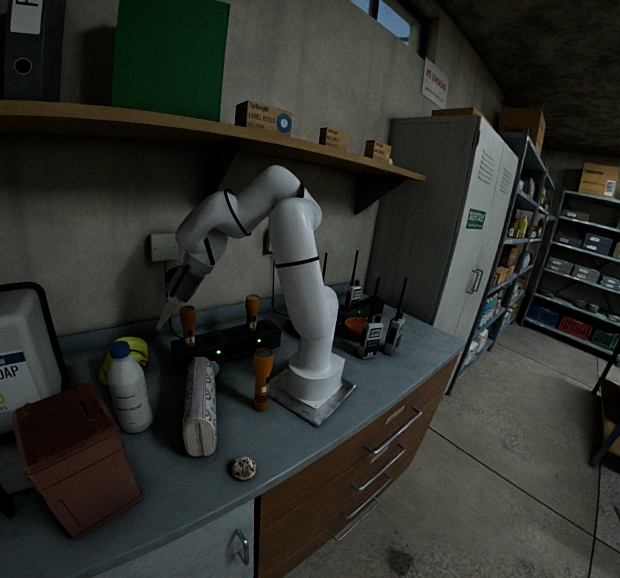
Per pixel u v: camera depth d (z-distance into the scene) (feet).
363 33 3.138
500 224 4.883
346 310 3.569
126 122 1.389
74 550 0.905
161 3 1.441
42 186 1.776
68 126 1.409
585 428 5.365
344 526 3.201
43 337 1.570
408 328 3.658
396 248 4.353
